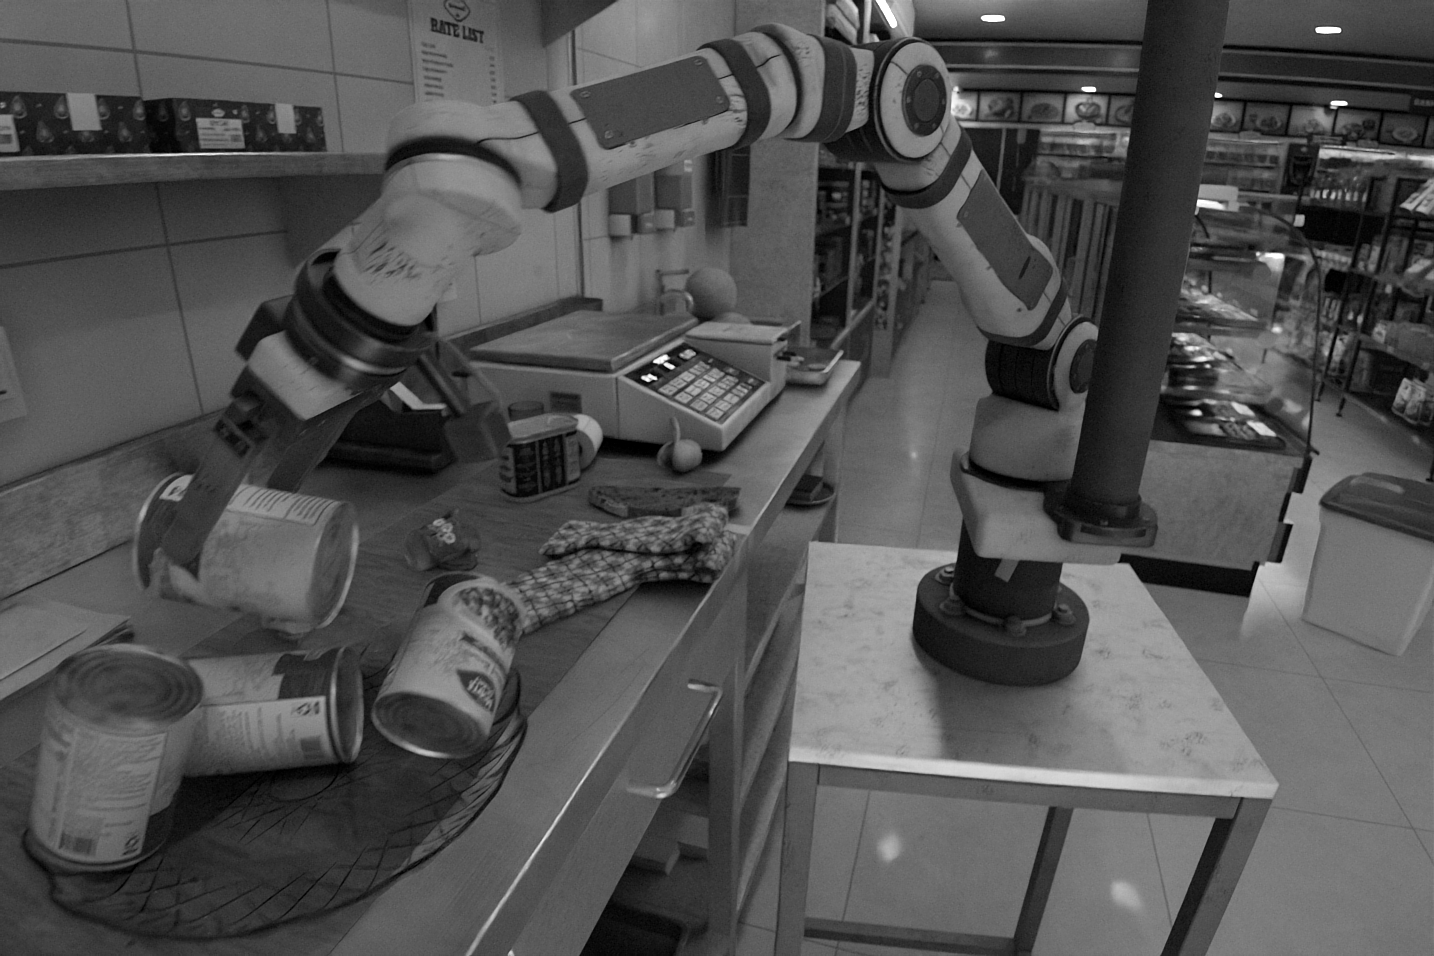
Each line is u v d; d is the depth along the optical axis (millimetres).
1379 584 2153
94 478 768
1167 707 687
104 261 761
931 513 3117
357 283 347
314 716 471
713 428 1060
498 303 1478
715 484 990
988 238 548
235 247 913
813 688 715
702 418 1063
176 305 849
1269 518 2392
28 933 374
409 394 1040
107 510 786
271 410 369
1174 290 538
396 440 1035
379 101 1105
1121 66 7267
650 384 1094
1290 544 2879
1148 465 2453
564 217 1673
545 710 574
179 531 396
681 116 377
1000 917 1396
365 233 348
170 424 862
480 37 1303
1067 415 667
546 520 882
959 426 4198
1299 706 1960
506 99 1407
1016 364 664
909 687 717
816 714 680
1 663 585
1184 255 531
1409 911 1353
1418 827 1549
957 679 729
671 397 1082
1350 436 4196
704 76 386
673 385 1113
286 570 424
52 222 704
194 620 673
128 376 805
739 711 1038
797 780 654
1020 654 704
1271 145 8373
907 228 5711
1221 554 2479
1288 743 1826
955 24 6957
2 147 515
